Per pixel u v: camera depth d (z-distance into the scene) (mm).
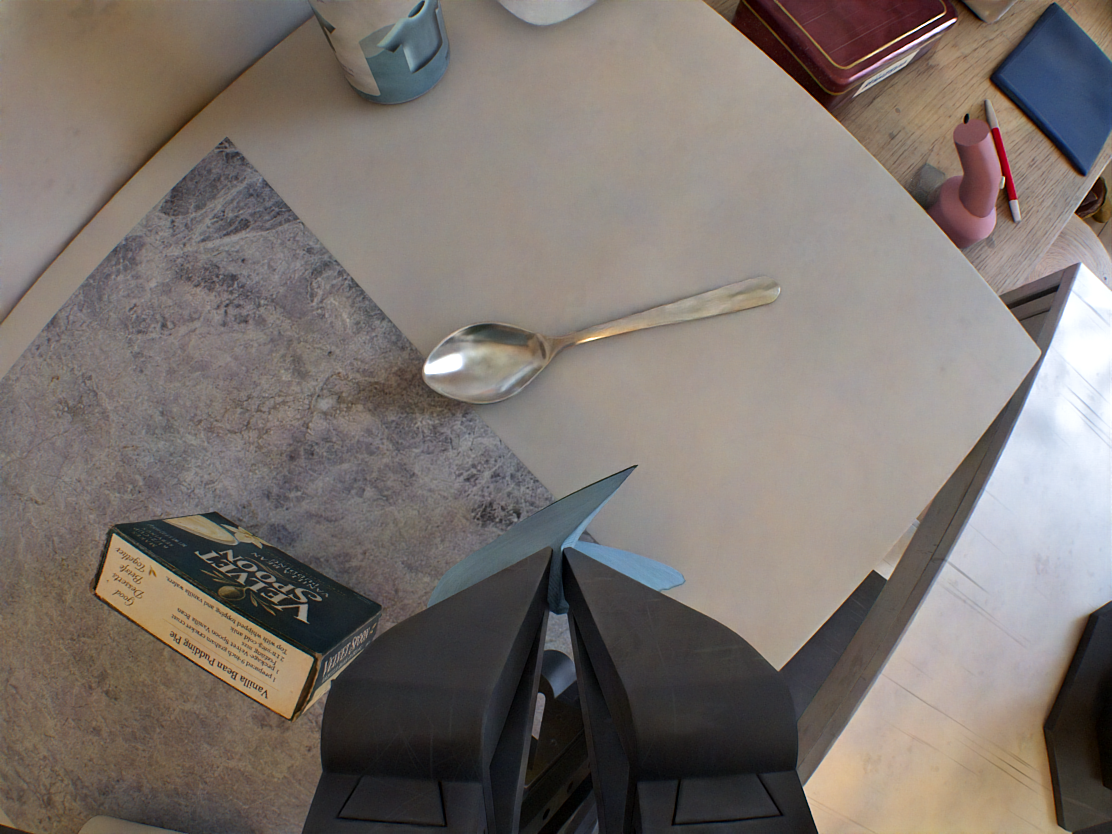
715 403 323
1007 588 342
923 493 321
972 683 336
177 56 305
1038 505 347
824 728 351
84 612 305
